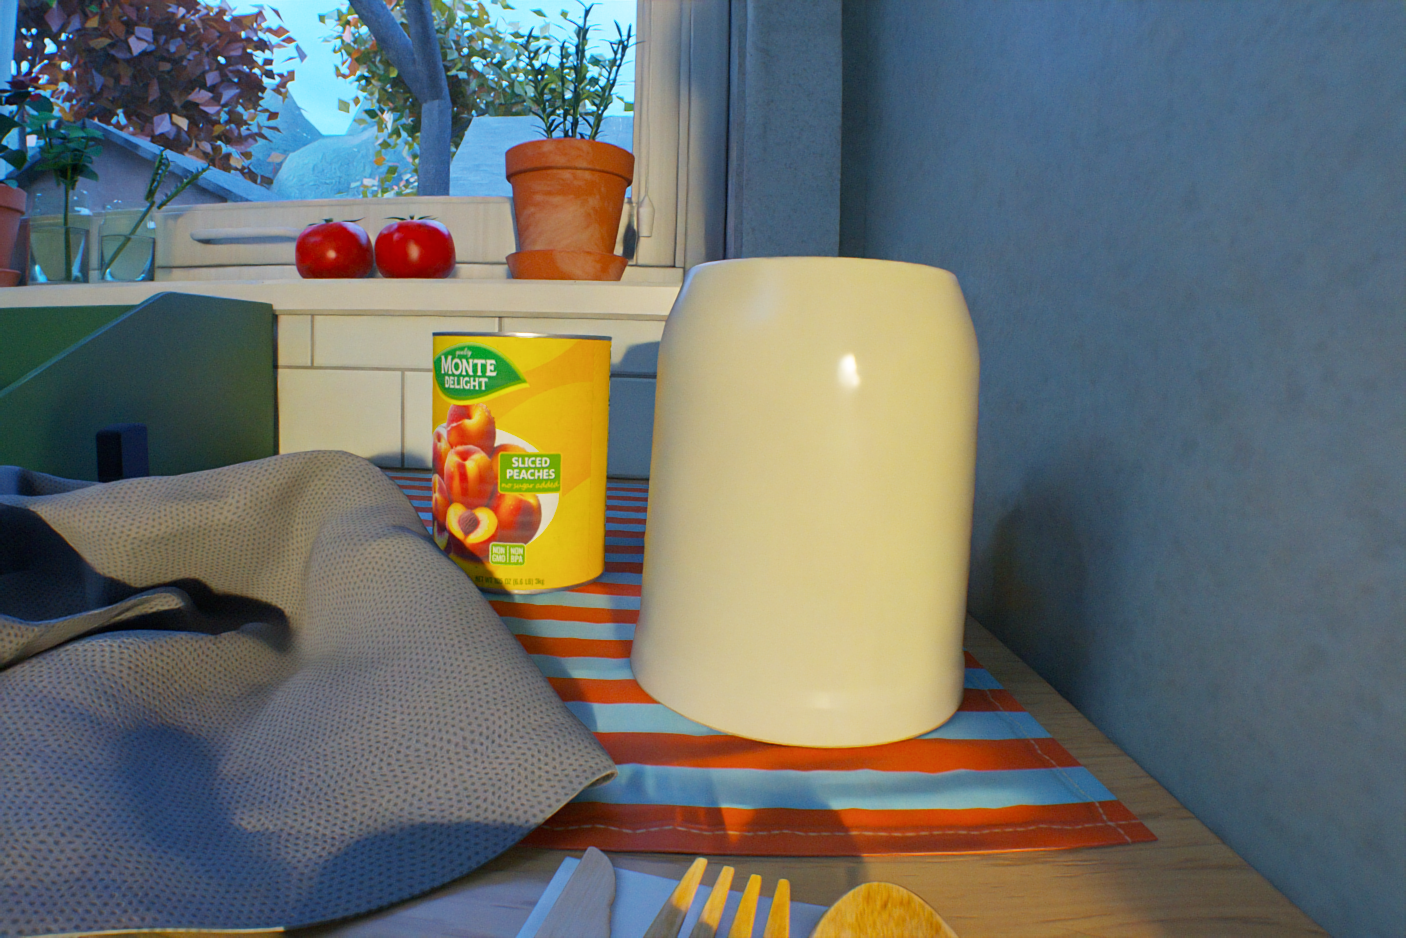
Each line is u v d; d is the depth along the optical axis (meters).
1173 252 0.195
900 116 0.465
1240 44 0.160
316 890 0.121
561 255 0.555
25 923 0.089
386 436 0.596
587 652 0.242
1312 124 0.140
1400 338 0.120
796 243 0.547
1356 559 0.128
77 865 0.103
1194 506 0.184
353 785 0.151
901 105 0.462
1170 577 0.193
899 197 0.470
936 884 0.128
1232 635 0.164
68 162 0.582
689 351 0.195
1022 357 0.297
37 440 0.327
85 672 0.152
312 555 0.229
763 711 0.182
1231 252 0.170
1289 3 0.144
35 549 0.223
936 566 0.182
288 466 0.236
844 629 0.177
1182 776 0.176
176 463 0.449
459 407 0.293
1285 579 0.148
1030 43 0.280
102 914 0.095
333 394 0.596
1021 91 0.291
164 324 0.430
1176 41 0.186
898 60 0.464
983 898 0.123
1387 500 0.122
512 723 0.162
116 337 0.385
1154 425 0.205
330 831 0.138
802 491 0.177
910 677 0.182
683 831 0.146
